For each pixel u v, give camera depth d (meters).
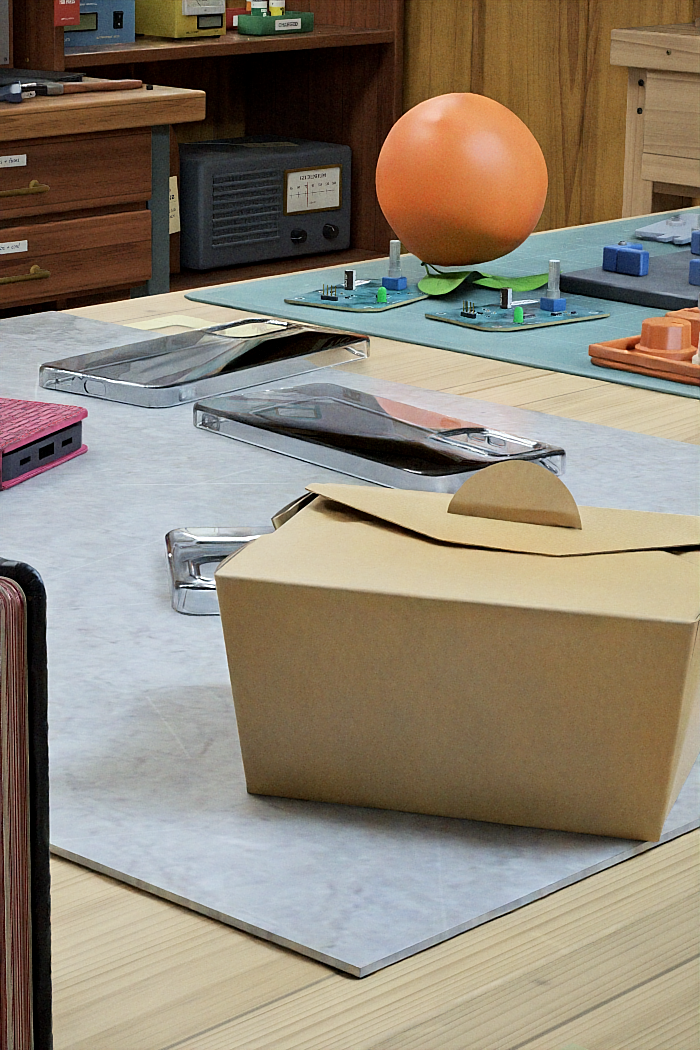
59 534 1.000
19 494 1.055
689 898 0.687
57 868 0.699
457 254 1.509
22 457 1.074
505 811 0.723
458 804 0.726
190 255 4.282
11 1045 0.540
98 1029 0.608
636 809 0.712
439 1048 0.602
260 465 1.108
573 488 1.080
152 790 0.745
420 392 1.249
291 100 4.598
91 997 0.624
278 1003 0.623
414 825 0.723
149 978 0.635
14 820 0.529
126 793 0.743
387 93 4.447
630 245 1.531
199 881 0.683
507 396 1.259
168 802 0.737
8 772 0.525
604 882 0.696
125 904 0.677
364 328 1.403
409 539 0.761
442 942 0.658
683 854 0.716
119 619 0.898
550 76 4.280
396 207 1.500
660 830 0.712
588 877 0.699
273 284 1.523
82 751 0.774
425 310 1.454
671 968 0.646
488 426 1.184
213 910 0.667
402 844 0.710
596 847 0.710
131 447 1.134
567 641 0.700
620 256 1.519
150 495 1.057
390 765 0.728
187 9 4.141
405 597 0.708
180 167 4.262
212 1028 0.610
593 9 4.204
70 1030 0.607
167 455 1.121
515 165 1.487
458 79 4.411
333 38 4.310
